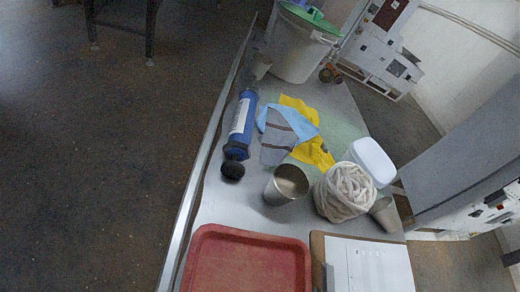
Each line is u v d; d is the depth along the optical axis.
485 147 0.908
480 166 0.916
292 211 0.364
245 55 0.729
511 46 2.532
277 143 0.454
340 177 0.342
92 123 1.184
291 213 0.360
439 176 1.218
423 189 1.325
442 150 1.250
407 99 4.984
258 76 0.615
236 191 0.352
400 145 2.693
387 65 3.541
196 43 2.426
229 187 0.353
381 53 3.380
